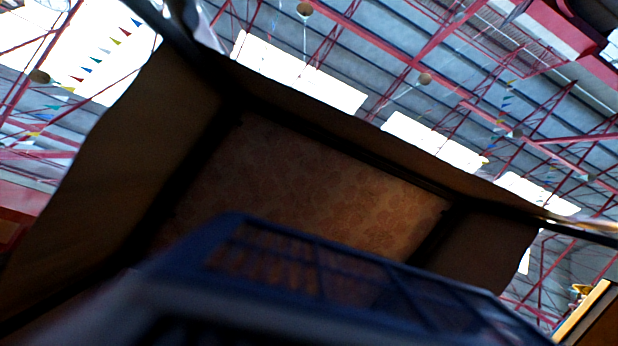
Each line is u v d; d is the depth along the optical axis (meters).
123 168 0.374
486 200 0.601
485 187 0.461
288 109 0.512
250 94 0.524
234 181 0.592
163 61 0.307
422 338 0.122
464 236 0.637
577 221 0.440
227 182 0.590
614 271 11.734
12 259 0.303
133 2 0.189
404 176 0.626
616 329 1.068
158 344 0.091
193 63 0.306
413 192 0.679
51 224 0.322
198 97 0.429
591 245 13.152
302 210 0.636
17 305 0.372
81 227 0.382
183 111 0.414
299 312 0.105
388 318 0.136
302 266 0.159
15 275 0.325
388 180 0.659
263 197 0.612
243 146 0.579
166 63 0.313
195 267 0.108
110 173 0.355
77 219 0.361
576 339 0.989
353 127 0.423
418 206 0.691
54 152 4.760
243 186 0.598
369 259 0.226
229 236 0.156
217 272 0.116
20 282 0.342
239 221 0.186
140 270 0.096
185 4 0.301
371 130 0.390
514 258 0.490
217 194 0.591
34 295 0.392
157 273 0.095
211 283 0.100
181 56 0.295
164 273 0.095
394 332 0.118
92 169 0.319
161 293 0.085
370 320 0.119
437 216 0.708
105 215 0.417
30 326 0.441
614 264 11.893
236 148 0.578
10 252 0.306
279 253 0.165
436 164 0.437
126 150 0.354
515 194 0.415
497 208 0.605
